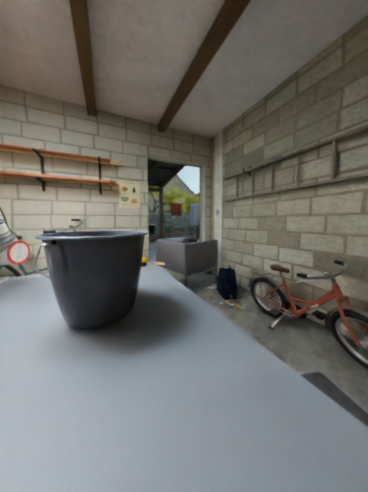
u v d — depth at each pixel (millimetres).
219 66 1577
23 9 1146
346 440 219
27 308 561
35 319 496
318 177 1494
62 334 429
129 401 268
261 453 207
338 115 1354
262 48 1415
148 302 597
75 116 2072
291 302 1444
